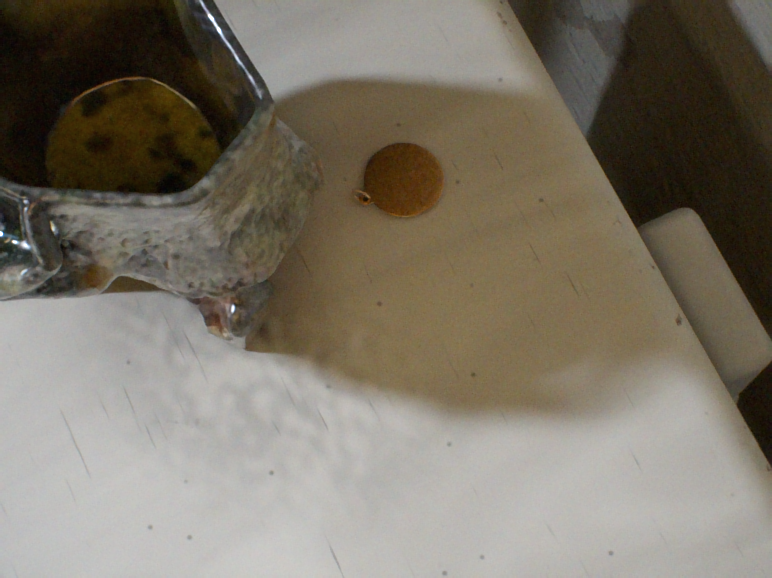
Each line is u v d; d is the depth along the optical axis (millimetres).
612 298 513
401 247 516
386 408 502
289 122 528
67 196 397
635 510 494
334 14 538
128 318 508
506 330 509
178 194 396
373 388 503
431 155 524
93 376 503
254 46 535
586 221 520
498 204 521
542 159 525
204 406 501
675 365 507
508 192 522
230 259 451
